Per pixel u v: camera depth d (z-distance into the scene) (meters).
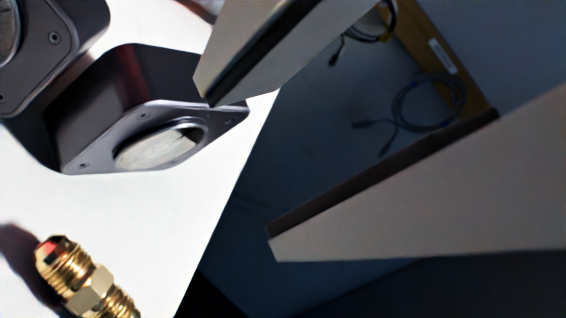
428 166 0.053
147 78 0.177
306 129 1.154
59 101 0.189
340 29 0.075
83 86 0.183
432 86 1.057
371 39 1.035
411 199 0.056
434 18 0.992
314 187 1.220
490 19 0.972
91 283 0.165
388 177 0.061
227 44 0.074
